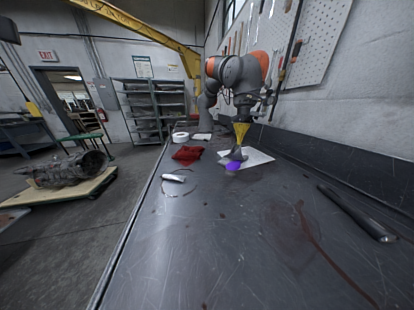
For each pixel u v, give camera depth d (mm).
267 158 553
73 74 3998
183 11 2182
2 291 568
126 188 1376
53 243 803
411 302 135
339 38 386
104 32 2052
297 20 482
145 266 180
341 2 354
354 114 372
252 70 302
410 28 252
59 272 657
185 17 2232
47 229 897
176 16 2193
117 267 179
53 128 2551
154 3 2034
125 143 3050
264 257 191
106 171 1445
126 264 182
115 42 2155
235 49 1113
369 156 335
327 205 289
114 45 2173
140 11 2040
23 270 655
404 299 138
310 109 511
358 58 347
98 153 1342
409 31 254
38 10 1726
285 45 579
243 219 257
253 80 315
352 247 199
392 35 280
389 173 300
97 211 1068
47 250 761
